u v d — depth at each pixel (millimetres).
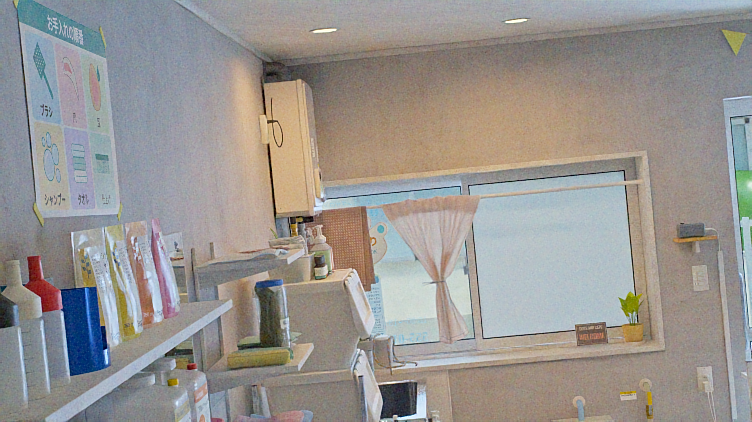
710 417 5616
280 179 5185
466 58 5610
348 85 5638
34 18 2175
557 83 5596
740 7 5310
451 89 5618
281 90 5172
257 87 5075
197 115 3664
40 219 2100
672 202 5591
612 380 5630
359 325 3966
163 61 3249
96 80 2549
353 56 5621
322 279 4092
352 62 5634
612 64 5582
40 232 2098
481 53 5607
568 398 5642
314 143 5393
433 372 5665
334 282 3965
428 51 5614
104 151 2556
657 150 5586
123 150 2728
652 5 4925
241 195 4368
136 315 2085
